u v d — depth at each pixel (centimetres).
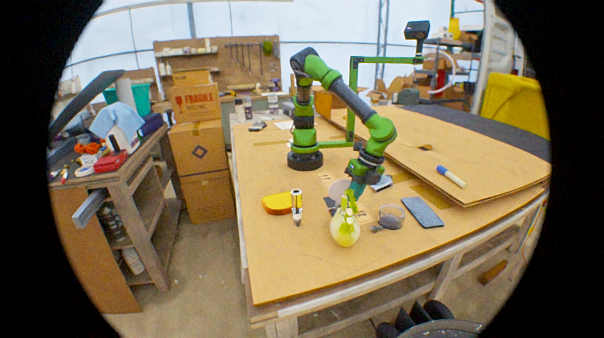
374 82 496.2
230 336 109.5
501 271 131.8
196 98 184.8
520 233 138.4
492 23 225.5
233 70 370.0
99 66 329.3
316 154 99.9
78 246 96.9
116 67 340.2
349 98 56.3
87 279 102.2
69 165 104.4
